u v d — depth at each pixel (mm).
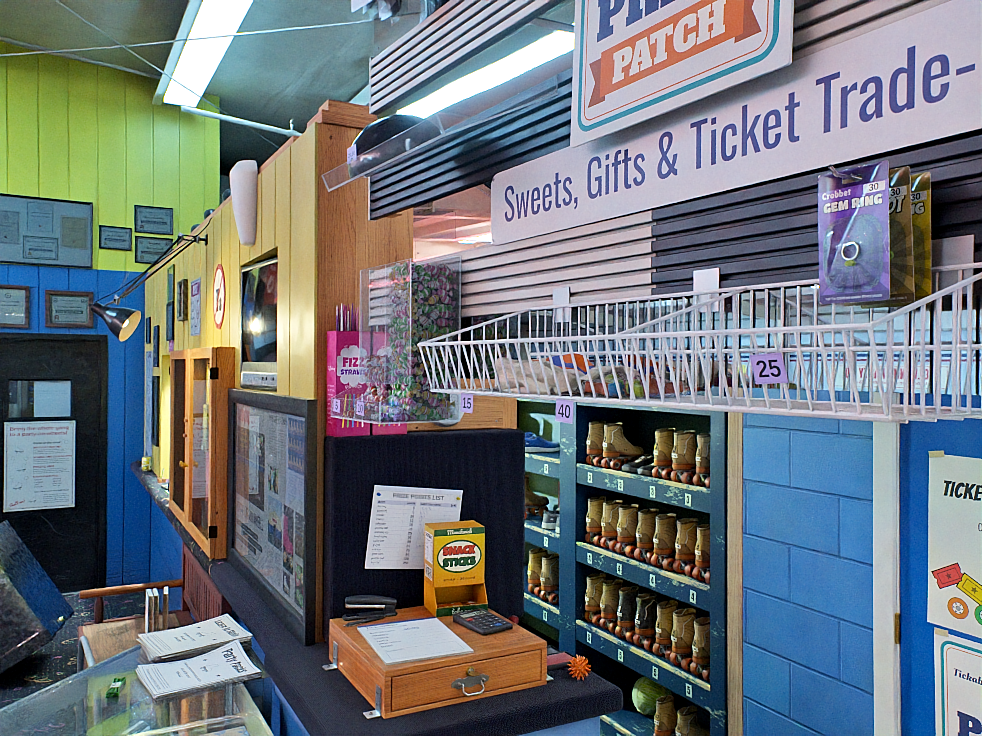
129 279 6713
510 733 1868
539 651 2026
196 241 4003
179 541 5272
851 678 2664
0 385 6368
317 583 2356
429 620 2177
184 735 1977
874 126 1006
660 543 3531
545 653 2035
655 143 1324
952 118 928
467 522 2350
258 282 3026
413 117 1775
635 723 3814
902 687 2510
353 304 2403
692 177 1255
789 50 1060
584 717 1966
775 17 1082
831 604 2730
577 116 1429
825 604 2751
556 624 4213
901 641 2512
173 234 6871
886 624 2534
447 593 2355
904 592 2502
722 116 1207
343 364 2296
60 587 6567
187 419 3917
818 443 2775
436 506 2422
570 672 2074
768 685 2968
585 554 3985
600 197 1438
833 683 2725
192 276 4448
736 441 3106
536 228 1601
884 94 996
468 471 2474
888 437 2527
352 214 2401
